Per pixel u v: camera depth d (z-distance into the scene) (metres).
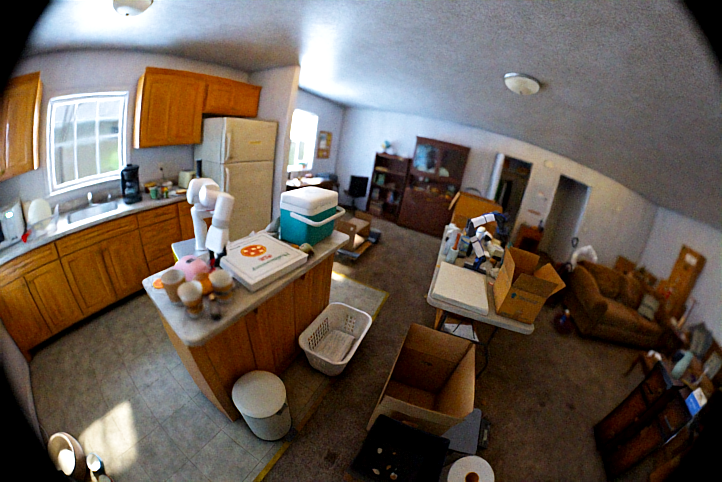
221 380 0.795
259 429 0.763
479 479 0.558
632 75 0.472
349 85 2.941
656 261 2.259
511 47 0.968
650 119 0.648
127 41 0.729
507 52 1.049
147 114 1.256
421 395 1.327
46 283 0.450
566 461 0.609
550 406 1.120
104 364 0.699
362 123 4.915
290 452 0.822
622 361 1.359
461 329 1.718
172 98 1.429
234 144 1.962
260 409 0.725
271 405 0.760
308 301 1.476
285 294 1.179
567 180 4.352
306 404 1.150
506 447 0.877
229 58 1.800
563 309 2.525
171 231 1.683
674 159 0.722
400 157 4.495
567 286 2.647
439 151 4.139
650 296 1.526
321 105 4.165
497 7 0.650
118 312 1.159
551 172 3.602
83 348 0.650
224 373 0.806
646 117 0.672
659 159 0.973
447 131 4.264
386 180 5.066
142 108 1.192
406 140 4.655
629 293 1.803
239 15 0.962
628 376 1.111
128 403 0.605
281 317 1.193
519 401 1.232
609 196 3.078
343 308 1.803
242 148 2.075
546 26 0.609
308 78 2.736
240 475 0.592
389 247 3.706
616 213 3.064
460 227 2.897
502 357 1.715
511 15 0.665
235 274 0.856
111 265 1.101
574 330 2.055
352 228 2.891
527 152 3.717
